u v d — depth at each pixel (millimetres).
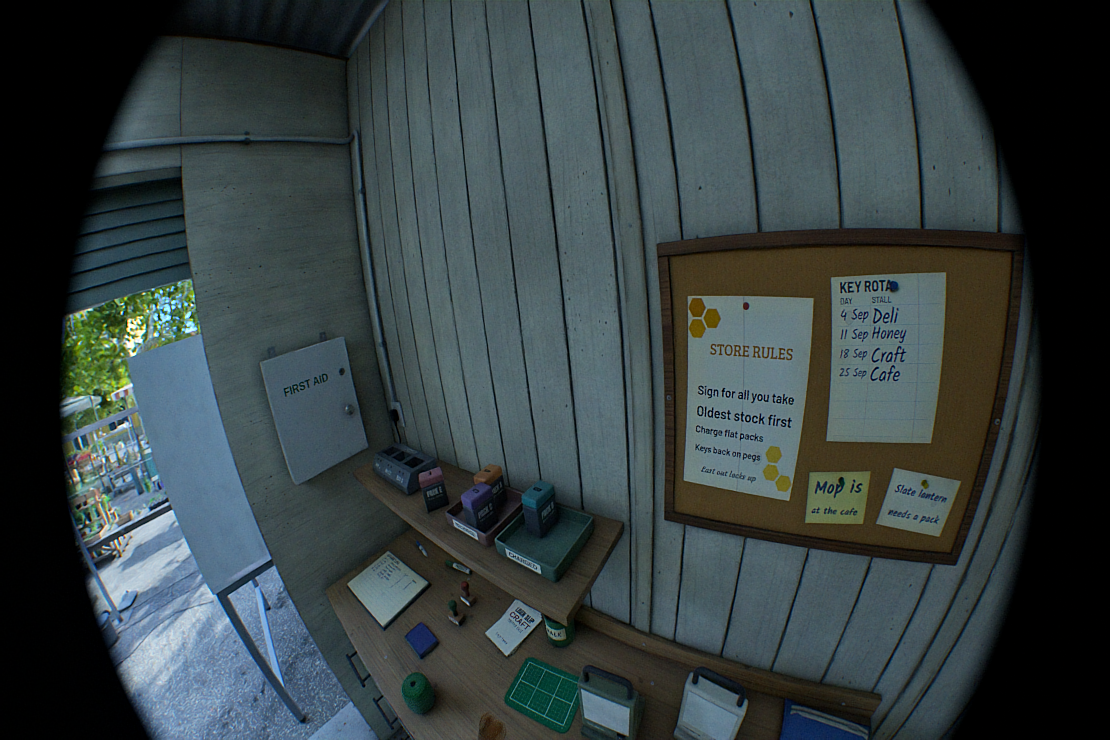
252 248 743
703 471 495
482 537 628
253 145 684
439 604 906
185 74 443
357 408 1012
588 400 619
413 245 847
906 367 271
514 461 802
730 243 383
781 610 462
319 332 973
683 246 424
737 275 394
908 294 253
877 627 345
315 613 932
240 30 540
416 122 719
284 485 873
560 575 527
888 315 276
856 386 321
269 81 673
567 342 618
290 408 812
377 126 836
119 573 1752
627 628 696
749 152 345
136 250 486
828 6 214
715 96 347
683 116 382
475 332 769
